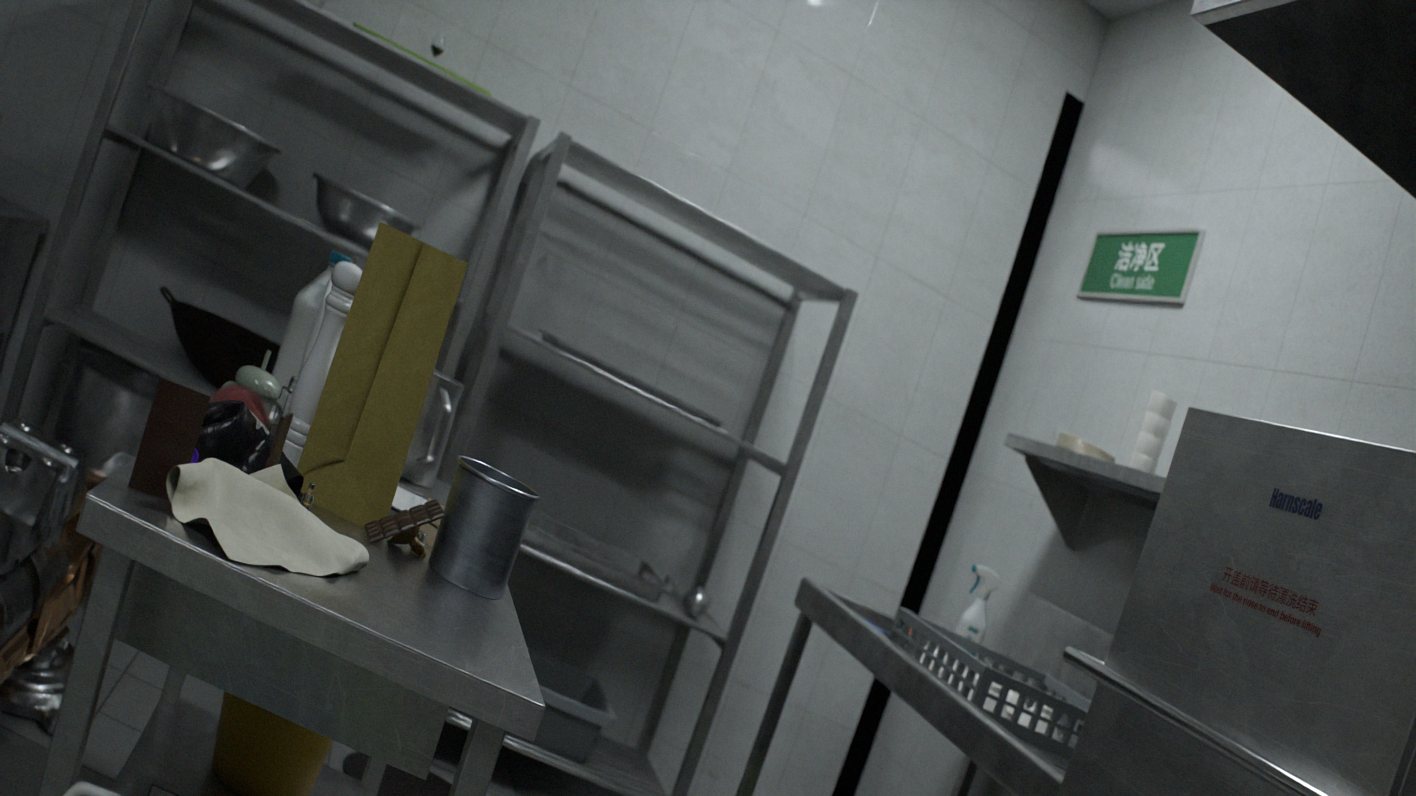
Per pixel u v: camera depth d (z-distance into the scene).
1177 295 3.496
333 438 1.816
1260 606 1.728
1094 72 4.437
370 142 3.841
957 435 4.415
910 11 4.246
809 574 4.319
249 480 1.491
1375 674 1.472
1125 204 3.951
